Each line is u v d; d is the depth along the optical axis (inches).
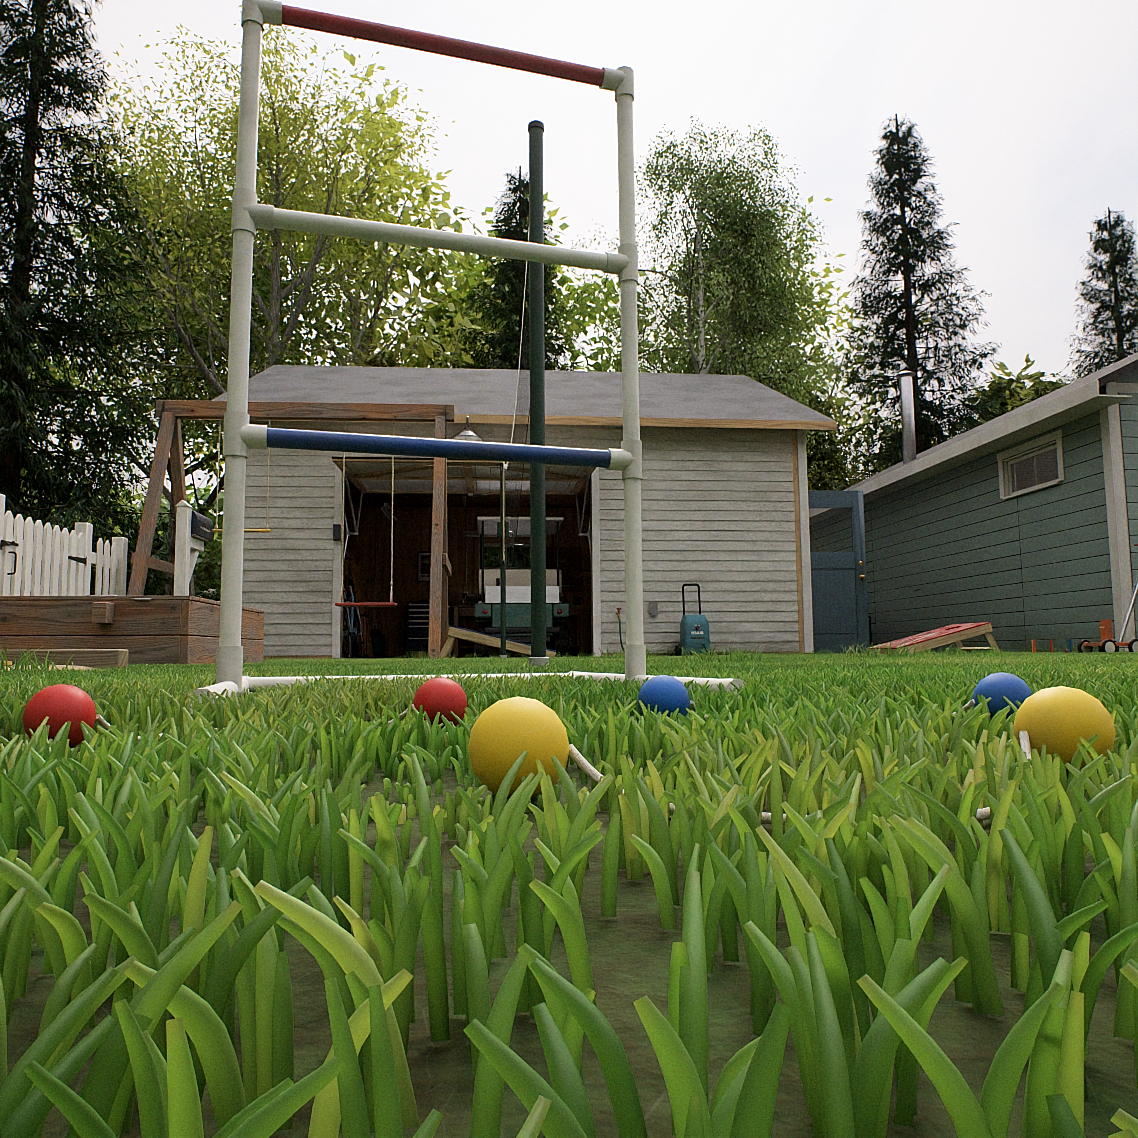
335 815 7.23
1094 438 302.53
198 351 866.40
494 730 13.07
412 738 17.35
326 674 61.21
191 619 141.01
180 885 5.79
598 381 456.01
